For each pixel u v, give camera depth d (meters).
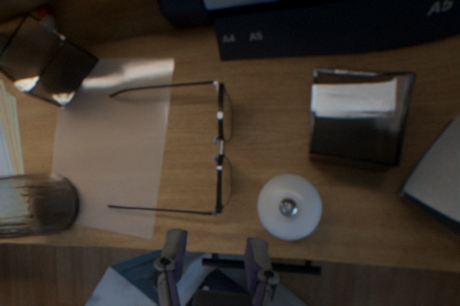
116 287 0.612
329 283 1.103
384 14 0.282
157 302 0.589
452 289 0.905
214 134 0.411
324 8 0.300
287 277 1.172
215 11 0.352
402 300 0.986
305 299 1.153
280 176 0.304
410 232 0.322
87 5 0.450
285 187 0.298
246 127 0.391
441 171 0.257
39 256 1.664
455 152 0.250
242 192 0.409
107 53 0.453
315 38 0.320
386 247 0.338
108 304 0.625
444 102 0.286
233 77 0.384
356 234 0.353
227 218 0.424
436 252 0.312
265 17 0.330
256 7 0.330
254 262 0.213
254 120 0.385
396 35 0.287
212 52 0.389
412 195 0.274
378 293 1.024
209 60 0.393
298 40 0.330
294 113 0.361
